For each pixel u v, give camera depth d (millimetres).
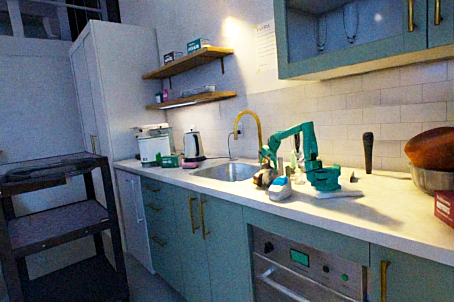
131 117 2464
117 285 1711
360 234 682
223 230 1206
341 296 794
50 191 3121
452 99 958
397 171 1134
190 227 1448
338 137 1314
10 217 1793
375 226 671
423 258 602
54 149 3130
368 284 753
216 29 1906
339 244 762
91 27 2214
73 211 1827
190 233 1460
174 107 2533
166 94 2345
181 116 2458
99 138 2605
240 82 1802
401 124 1094
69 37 5469
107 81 2313
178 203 1515
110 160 2400
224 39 1857
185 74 2314
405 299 646
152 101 2594
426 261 599
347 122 1267
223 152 2053
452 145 773
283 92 1527
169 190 1579
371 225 678
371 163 1135
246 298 1153
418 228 639
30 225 1636
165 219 1693
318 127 1390
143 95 2532
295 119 1493
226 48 1762
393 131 1121
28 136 2963
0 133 2806
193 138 1910
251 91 1736
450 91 959
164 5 2401
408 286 636
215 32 1919
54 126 3121
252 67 1696
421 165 828
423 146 810
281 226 925
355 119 1236
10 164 1720
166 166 1795
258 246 1050
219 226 1226
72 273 1912
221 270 1274
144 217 1995
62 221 1647
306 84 1404
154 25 2604
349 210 786
